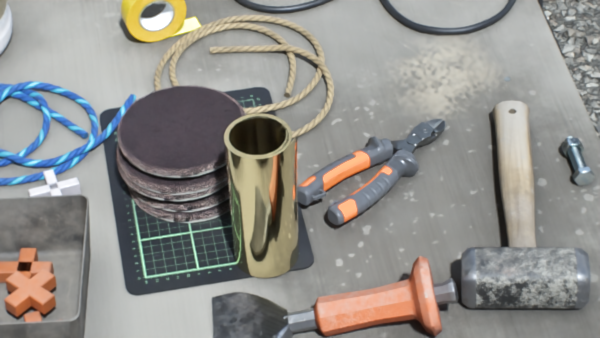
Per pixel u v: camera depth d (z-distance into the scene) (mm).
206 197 1719
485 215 1718
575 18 3229
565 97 1842
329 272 1669
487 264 1604
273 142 1621
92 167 1789
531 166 1732
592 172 1736
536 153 1780
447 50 1905
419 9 1960
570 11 3244
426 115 1829
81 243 1692
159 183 1693
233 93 1862
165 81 1884
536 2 1961
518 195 1692
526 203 1685
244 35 1937
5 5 1911
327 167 1738
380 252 1686
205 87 1762
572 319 1615
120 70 1900
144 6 1897
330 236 1704
